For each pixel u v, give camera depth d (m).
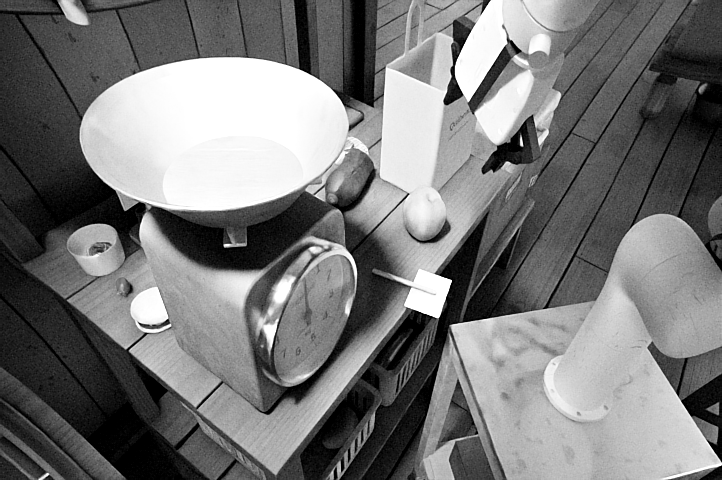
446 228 0.837
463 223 0.849
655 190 2.396
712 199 2.382
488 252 1.546
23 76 0.775
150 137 0.456
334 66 1.386
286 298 0.465
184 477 1.331
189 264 0.463
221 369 0.573
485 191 0.911
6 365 0.930
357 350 0.665
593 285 1.944
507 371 0.792
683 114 2.919
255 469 1.003
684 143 2.692
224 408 0.595
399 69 0.795
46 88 0.797
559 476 0.689
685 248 0.513
